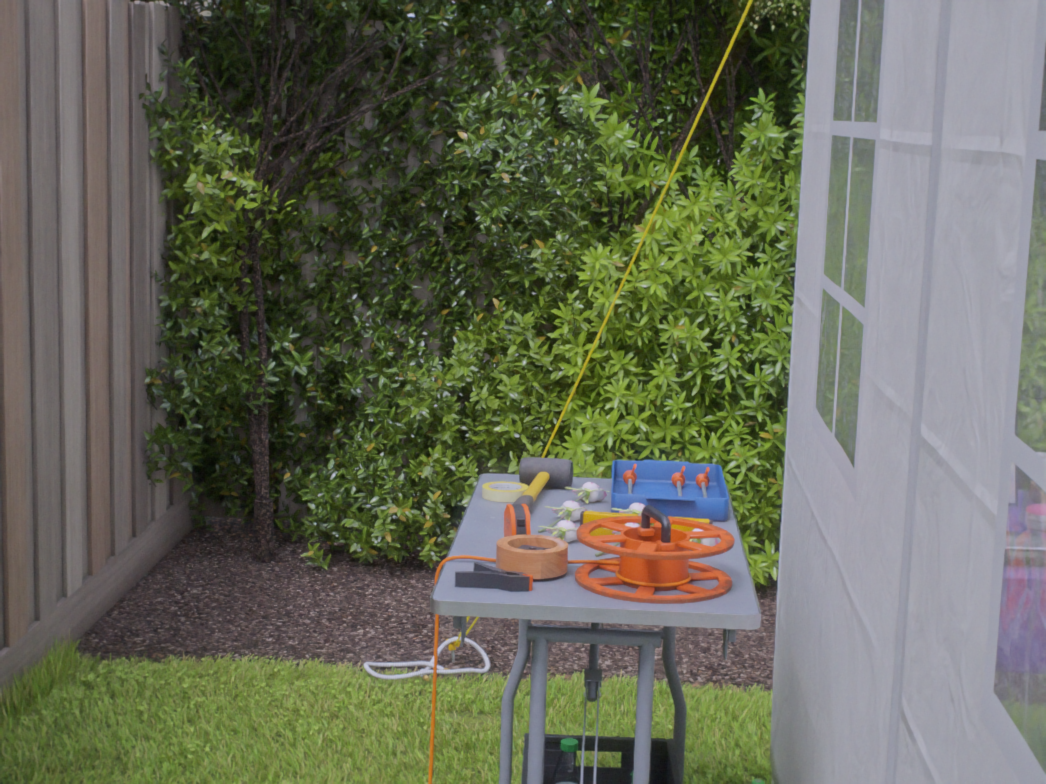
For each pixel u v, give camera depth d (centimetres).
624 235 533.5
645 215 546.4
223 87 553.3
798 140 490.1
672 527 292.0
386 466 513.8
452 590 259.6
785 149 544.0
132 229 490.8
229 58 540.5
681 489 332.2
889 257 224.7
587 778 338.4
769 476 506.5
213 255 514.0
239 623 473.2
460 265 556.1
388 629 471.4
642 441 514.3
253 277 540.4
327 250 563.5
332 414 568.3
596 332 547.9
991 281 161.9
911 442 203.6
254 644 454.3
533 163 507.6
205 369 521.0
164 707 399.2
